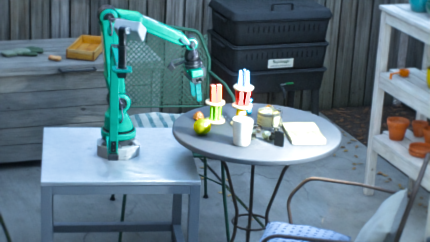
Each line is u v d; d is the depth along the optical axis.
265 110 4.149
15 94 5.267
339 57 6.526
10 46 5.566
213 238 4.743
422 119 5.259
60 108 5.373
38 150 5.406
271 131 4.071
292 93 6.270
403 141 5.120
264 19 5.647
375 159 5.241
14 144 5.352
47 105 5.344
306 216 5.021
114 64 3.596
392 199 3.523
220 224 4.889
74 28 5.884
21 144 5.370
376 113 5.154
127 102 4.018
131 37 3.478
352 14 6.460
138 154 4.097
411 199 3.201
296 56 5.807
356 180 5.484
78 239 4.668
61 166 3.960
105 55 3.941
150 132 4.362
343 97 6.629
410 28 4.789
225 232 4.809
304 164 5.667
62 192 3.835
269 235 3.609
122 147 4.054
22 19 5.766
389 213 3.406
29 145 5.381
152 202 5.091
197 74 4.037
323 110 6.579
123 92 4.011
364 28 6.521
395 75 5.049
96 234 4.725
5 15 5.727
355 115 6.494
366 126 6.328
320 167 5.636
